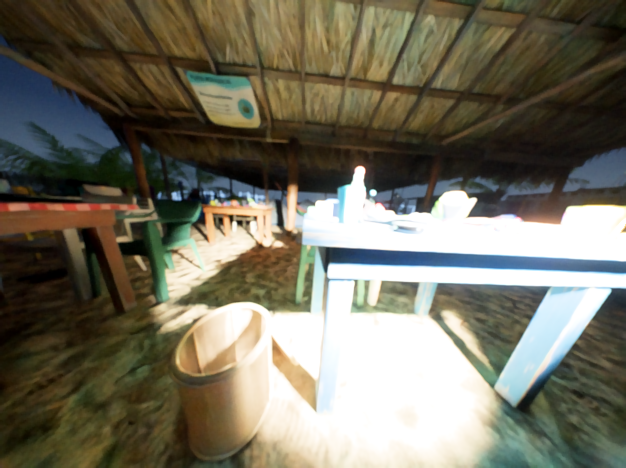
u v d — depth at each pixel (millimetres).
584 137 3150
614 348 909
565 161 3468
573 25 1779
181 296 1153
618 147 2953
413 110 2624
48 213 638
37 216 612
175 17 1839
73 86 2203
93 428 474
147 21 1871
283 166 6077
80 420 492
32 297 1049
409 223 395
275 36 1952
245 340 669
